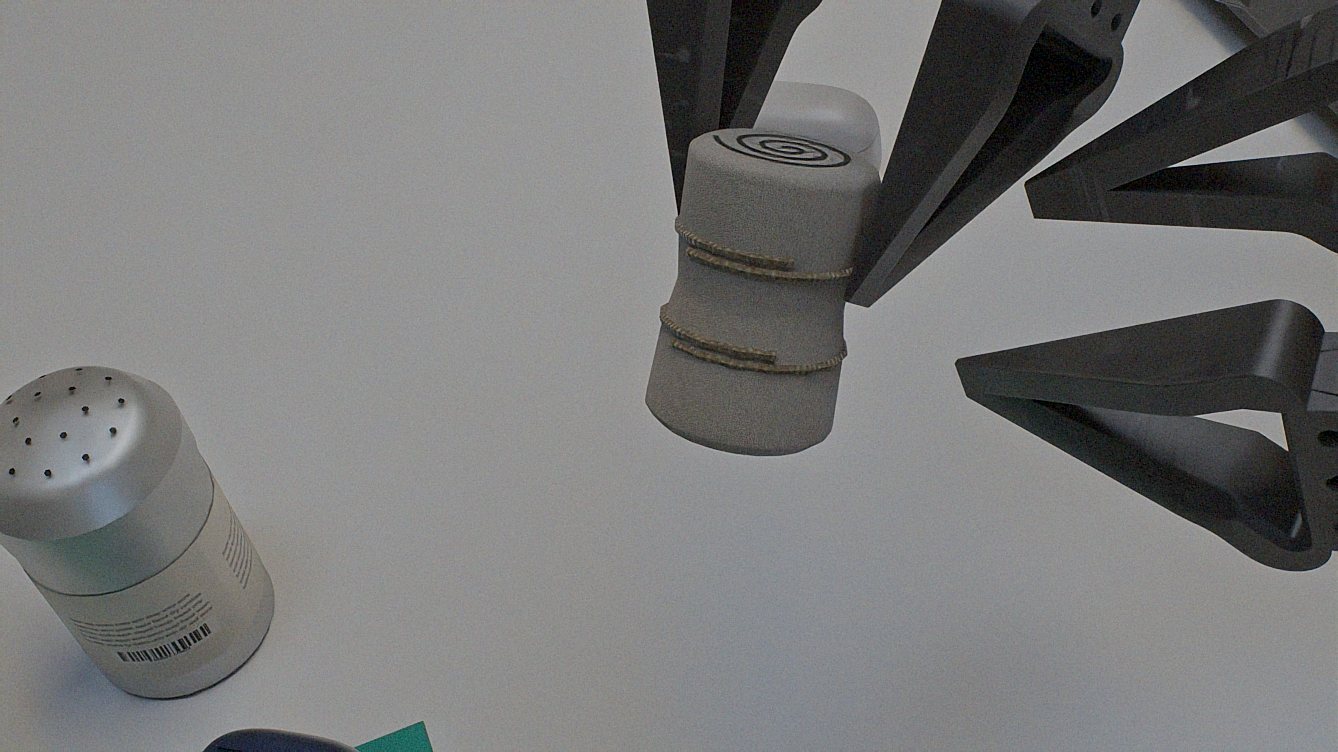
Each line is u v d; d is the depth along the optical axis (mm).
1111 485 623
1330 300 662
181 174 804
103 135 830
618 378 688
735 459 654
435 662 616
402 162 788
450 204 765
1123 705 568
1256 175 390
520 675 607
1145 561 601
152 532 561
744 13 435
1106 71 397
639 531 639
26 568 572
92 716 622
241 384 714
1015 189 723
